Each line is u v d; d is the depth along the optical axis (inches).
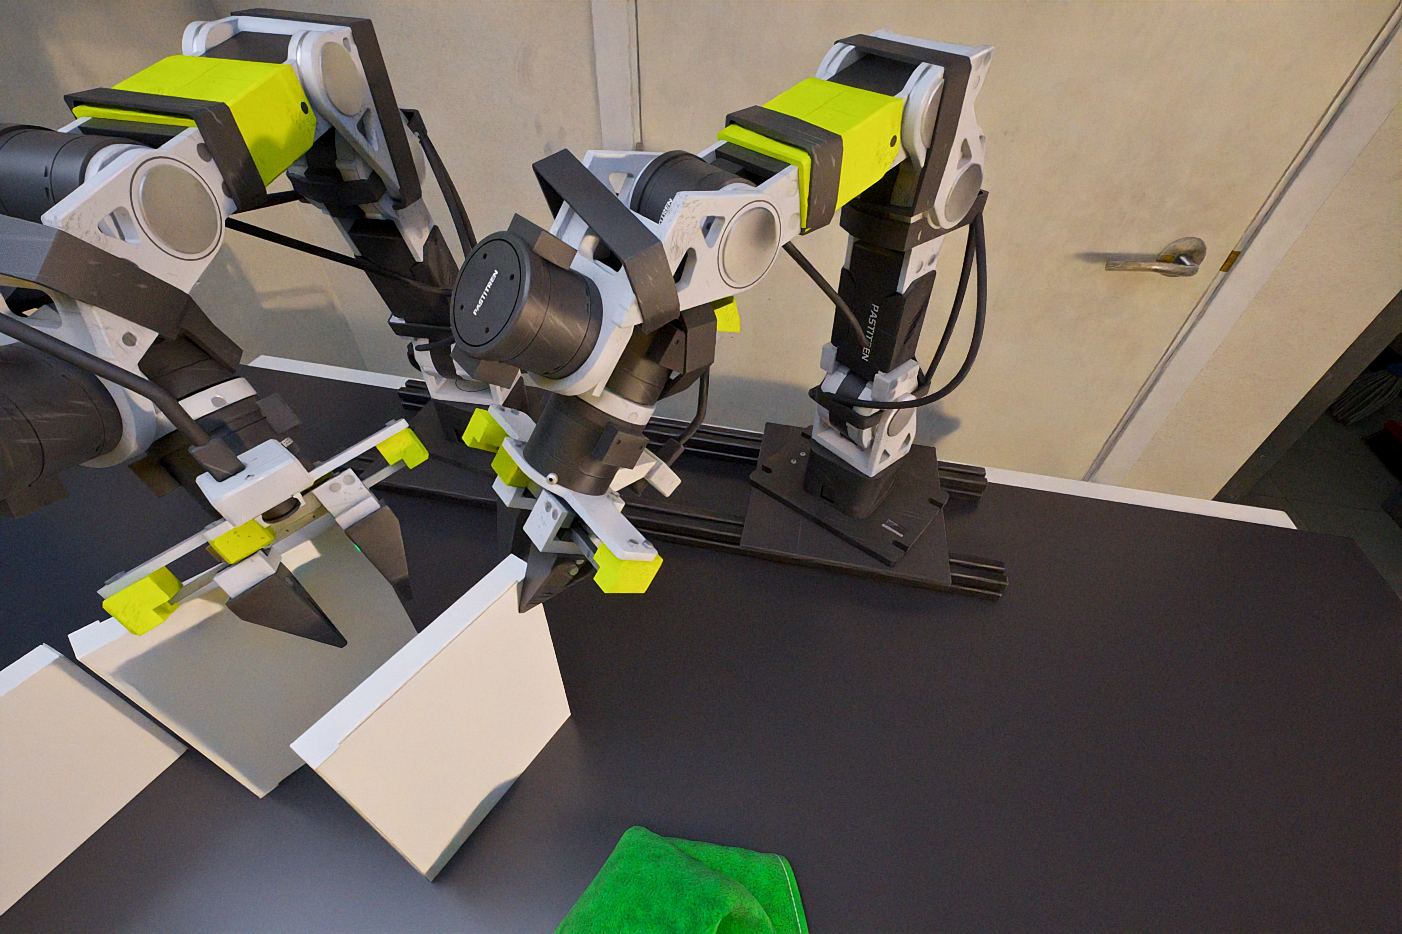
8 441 9.33
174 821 17.55
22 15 30.34
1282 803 18.82
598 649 21.81
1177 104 32.78
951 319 20.02
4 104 30.11
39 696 15.04
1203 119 33.01
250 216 43.26
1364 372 102.42
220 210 11.78
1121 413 45.33
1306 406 42.36
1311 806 18.80
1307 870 17.55
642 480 16.14
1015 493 28.40
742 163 12.70
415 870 16.79
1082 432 47.01
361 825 17.55
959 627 22.96
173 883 16.50
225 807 17.83
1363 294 37.21
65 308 10.07
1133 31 31.19
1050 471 50.00
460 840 17.05
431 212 45.16
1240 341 40.31
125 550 24.49
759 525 24.51
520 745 17.85
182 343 12.11
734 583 24.12
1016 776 19.07
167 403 9.87
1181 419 44.76
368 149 15.72
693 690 20.78
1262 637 23.10
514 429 14.78
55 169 10.02
